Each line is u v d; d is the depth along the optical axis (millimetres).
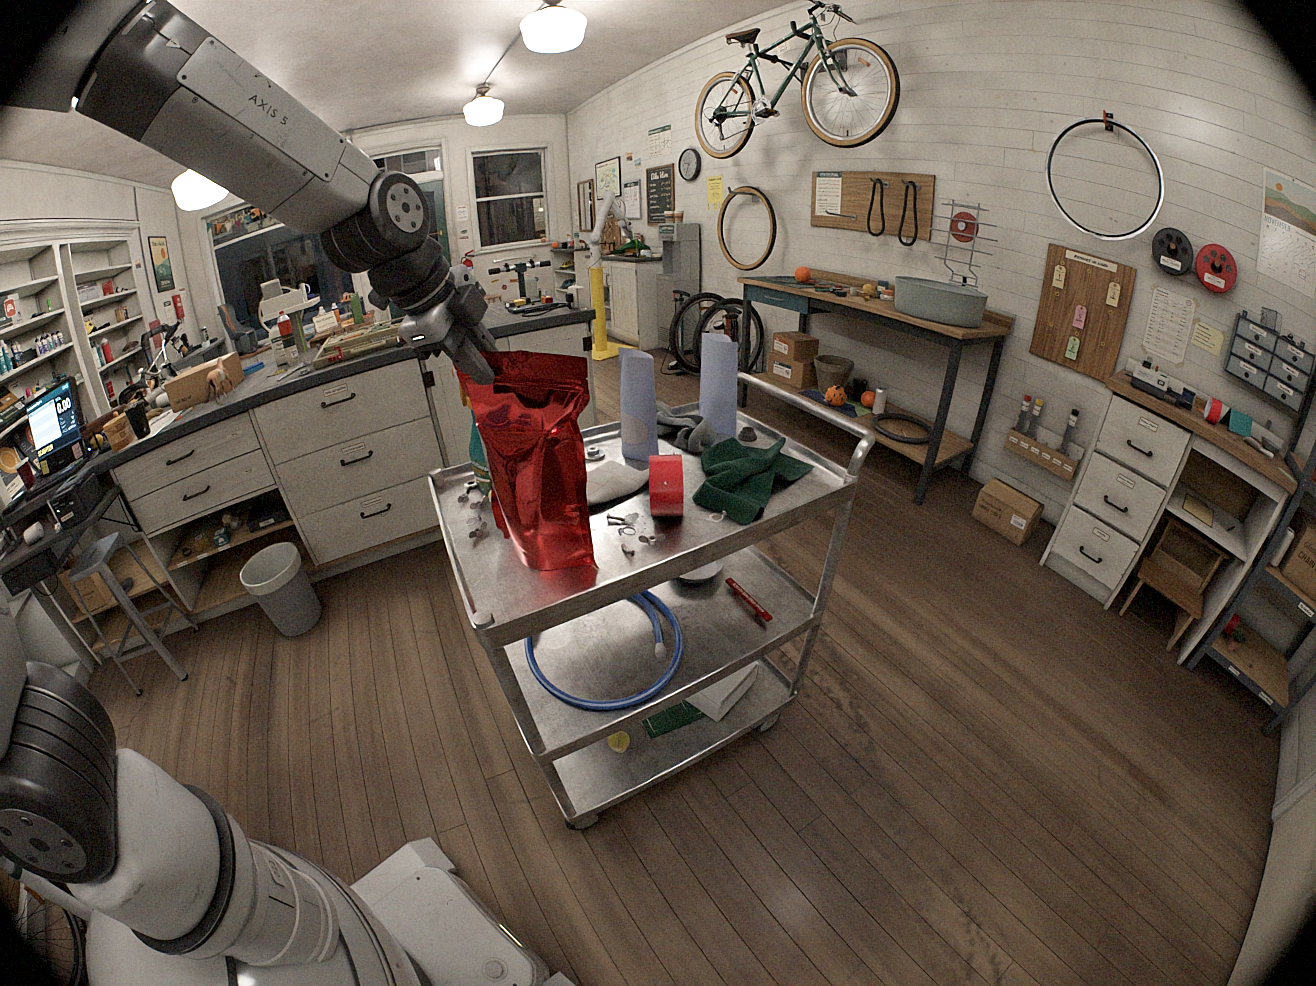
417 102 3391
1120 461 1272
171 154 146
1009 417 2043
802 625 932
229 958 196
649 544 677
